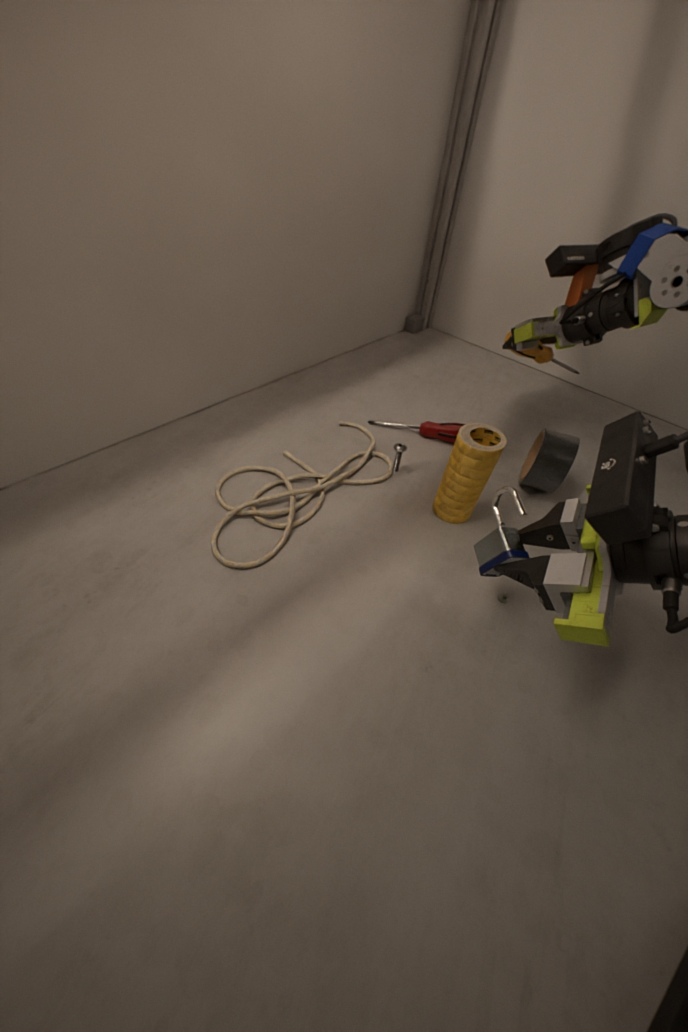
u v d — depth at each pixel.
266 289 0.661
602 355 0.746
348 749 0.344
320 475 0.576
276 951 0.261
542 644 0.415
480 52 0.627
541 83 0.617
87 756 0.336
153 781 0.325
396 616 0.435
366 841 0.301
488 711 0.368
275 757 0.339
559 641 0.418
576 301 0.538
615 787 0.328
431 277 0.897
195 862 0.291
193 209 0.517
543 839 0.304
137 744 0.343
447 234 0.840
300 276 0.691
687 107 0.521
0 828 0.302
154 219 0.494
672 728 0.361
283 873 0.288
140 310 0.547
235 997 0.247
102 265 0.486
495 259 0.805
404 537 0.515
